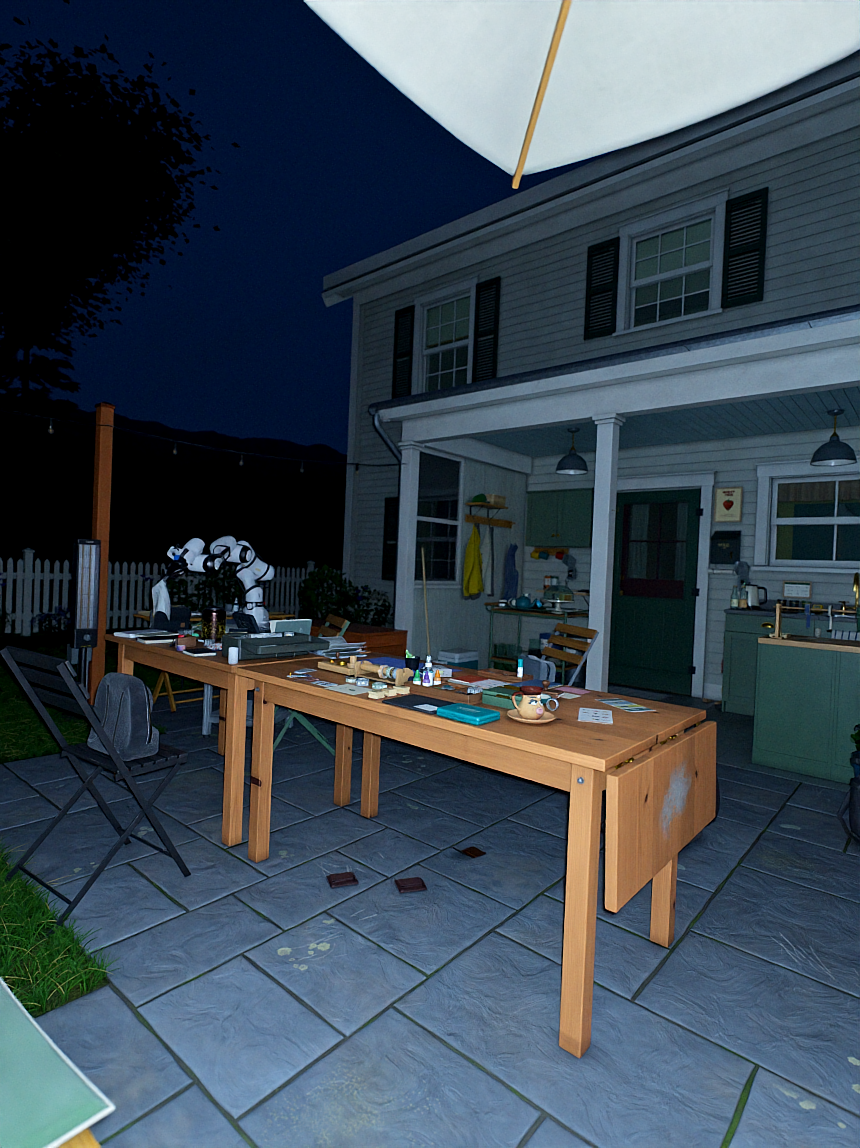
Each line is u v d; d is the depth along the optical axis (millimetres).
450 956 1820
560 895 2189
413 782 3273
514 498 7061
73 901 1890
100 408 4474
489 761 1647
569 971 1475
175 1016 1536
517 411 4863
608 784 1367
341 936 1894
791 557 8430
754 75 916
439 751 1760
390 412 5495
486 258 7662
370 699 1888
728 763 3849
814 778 3622
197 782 3137
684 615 6005
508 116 1096
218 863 2314
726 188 5819
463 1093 1347
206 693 3918
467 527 6402
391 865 2357
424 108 1004
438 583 6093
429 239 7796
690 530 5983
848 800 2859
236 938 1862
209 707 3917
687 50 911
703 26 877
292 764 3478
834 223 5281
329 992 1645
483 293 7691
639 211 6410
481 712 1684
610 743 1510
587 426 5576
